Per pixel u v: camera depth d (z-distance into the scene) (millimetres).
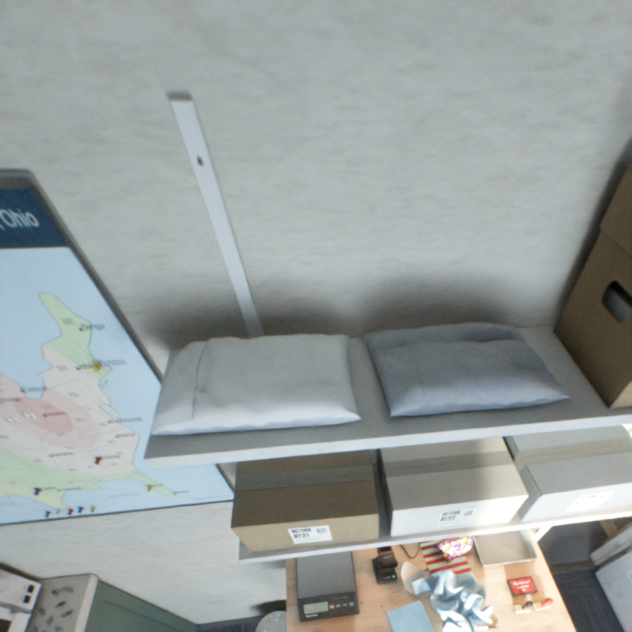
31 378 545
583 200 458
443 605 1136
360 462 710
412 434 455
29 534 928
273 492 665
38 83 315
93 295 459
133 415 635
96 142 351
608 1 323
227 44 312
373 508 652
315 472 693
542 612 1161
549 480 700
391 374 455
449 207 442
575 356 542
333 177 401
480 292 543
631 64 360
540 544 2356
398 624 1123
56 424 627
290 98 345
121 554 1100
